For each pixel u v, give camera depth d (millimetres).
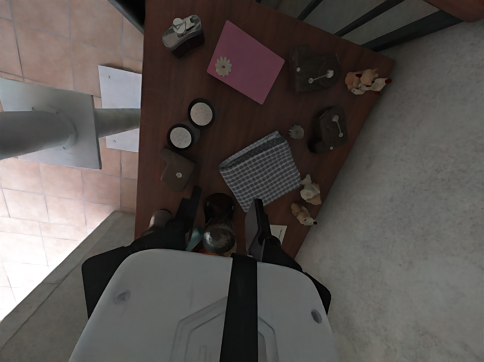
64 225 1376
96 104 1065
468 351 233
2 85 449
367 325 361
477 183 254
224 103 411
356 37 566
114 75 1005
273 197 453
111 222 1248
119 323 61
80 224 1386
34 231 1372
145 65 367
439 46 335
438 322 265
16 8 867
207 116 323
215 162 468
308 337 73
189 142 339
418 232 310
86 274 87
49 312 719
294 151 476
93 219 1380
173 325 63
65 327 691
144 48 356
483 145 256
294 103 426
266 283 85
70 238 1429
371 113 453
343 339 405
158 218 458
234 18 350
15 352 601
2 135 346
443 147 300
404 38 388
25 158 525
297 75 367
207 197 507
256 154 394
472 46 289
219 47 360
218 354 61
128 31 942
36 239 1403
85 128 508
